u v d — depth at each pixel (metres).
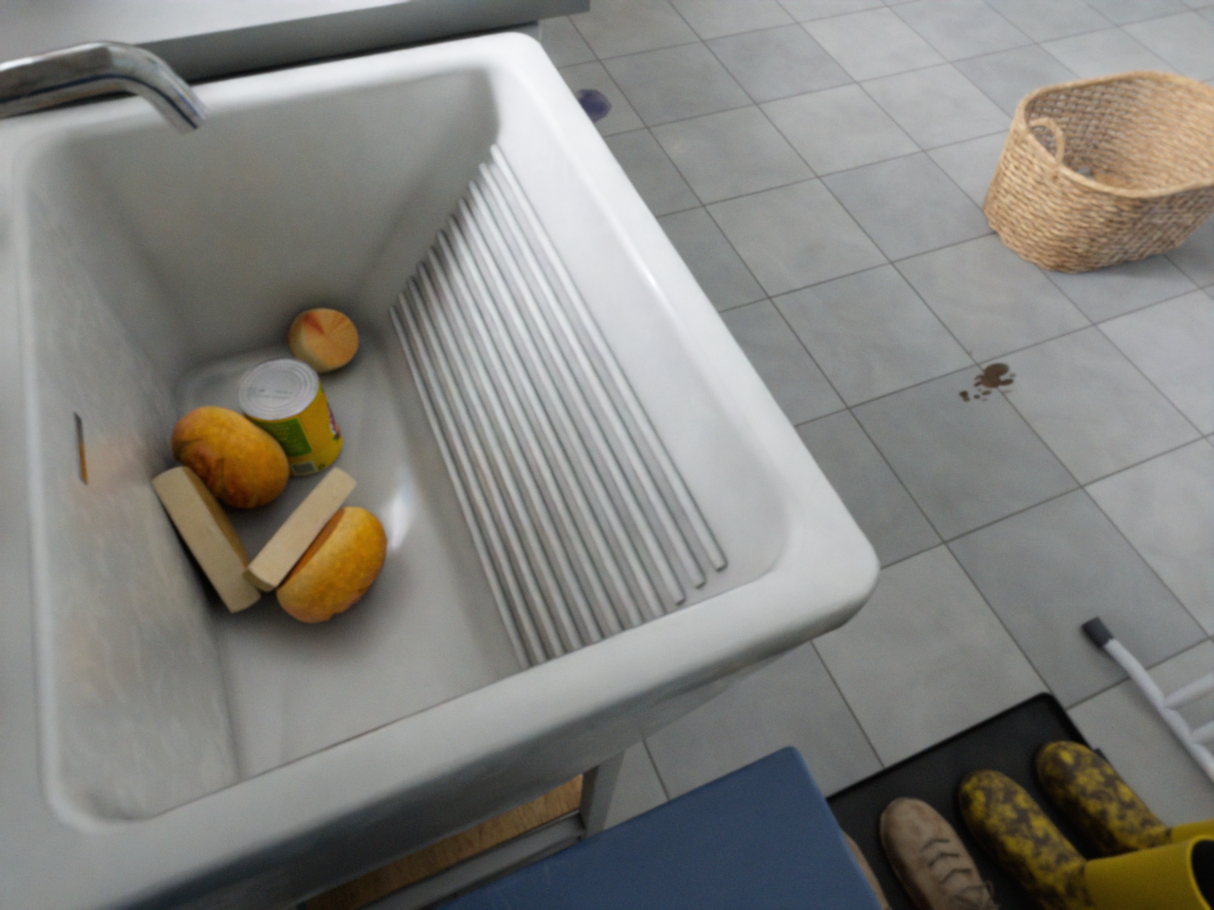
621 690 0.429
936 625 1.397
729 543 0.552
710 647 0.445
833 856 0.439
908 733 1.291
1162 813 1.245
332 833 0.401
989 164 2.134
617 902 0.421
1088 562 1.483
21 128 0.656
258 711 0.698
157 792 0.496
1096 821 1.168
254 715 0.696
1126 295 1.885
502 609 0.709
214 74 0.723
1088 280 1.906
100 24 0.692
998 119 2.251
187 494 0.697
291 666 0.723
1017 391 1.703
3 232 0.590
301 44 0.733
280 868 0.437
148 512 0.652
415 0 0.742
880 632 1.384
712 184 2.024
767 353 1.722
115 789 0.444
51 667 0.428
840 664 1.349
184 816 0.384
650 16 2.449
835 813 1.216
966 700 1.327
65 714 0.423
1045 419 1.665
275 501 0.815
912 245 1.939
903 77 2.342
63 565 0.477
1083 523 1.530
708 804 0.450
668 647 0.444
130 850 0.375
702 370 0.565
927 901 1.113
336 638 0.740
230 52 0.714
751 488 0.532
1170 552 1.505
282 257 0.826
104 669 0.482
